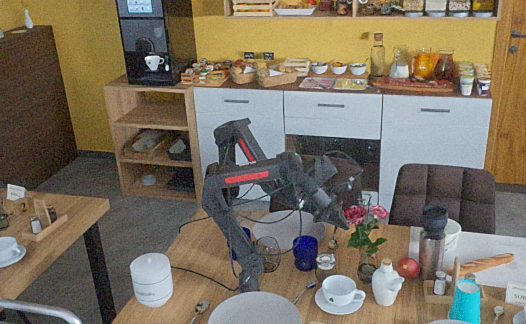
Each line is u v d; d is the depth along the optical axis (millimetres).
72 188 4140
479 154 3215
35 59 4065
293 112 3429
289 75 3506
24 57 3952
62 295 2981
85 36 4174
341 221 1610
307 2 3543
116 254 3312
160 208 3796
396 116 3257
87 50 4221
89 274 3142
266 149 3591
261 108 3478
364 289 1735
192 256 1947
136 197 3959
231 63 3937
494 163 3827
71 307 2886
